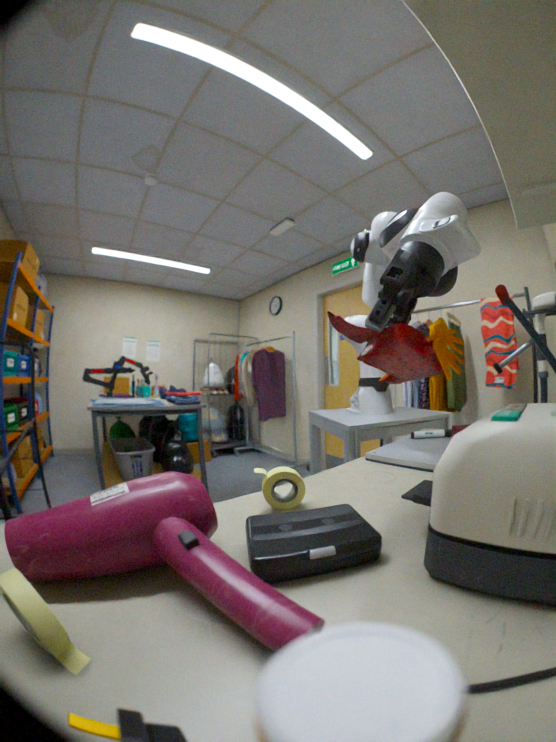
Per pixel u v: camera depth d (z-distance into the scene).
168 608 0.107
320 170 1.486
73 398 2.374
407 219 0.404
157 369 3.332
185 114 0.867
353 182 1.619
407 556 0.193
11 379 1.022
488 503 0.131
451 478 0.153
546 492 0.106
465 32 0.107
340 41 0.559
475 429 0.163
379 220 0.635
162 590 0.124
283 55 0.624
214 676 0.060
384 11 0.382
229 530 0.239
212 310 4.042
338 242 2.547
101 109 0.598
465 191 1.581
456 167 1.344
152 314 3.308
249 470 2.791
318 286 3.032
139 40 0.323
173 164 1.224
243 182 1.549
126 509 0.140
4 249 0.894
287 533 0.201
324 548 0.179
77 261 2.089
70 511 0.111
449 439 0.572
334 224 2.195
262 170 1.451
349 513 0.240
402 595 0.141
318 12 0.403
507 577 0.108
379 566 0.183
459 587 0.137
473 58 0.141
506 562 0.112
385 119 1.032
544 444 0.116
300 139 1.197
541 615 0.077
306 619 0.095
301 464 2.753
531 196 0.385
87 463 2.132
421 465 0.427
